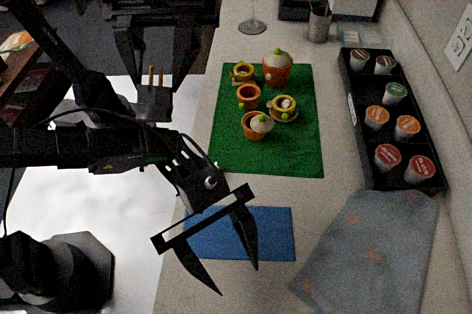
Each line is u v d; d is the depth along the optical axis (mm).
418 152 565
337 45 793
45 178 685
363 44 793
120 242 584
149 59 2271
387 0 777
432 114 559
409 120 561
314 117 638
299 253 468
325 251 467
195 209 283
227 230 495
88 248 569
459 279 424
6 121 1752
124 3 339
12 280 378
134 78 343
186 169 380
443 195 511
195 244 483
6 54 1726
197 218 510
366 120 587
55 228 606
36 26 497
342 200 520
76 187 666
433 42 587
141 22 356
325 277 443
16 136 275
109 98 680
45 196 655
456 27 501
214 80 728
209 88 711
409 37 655
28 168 705
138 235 592
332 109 651
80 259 509
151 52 2327
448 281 424
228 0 973
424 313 401
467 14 457
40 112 1991
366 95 668
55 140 299
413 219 488
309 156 577
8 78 1569
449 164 497
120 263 559
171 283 450
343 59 694
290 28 852
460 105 498
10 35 1886
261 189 540
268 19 887
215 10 323
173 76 336
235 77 693
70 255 489
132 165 370
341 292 428
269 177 555
